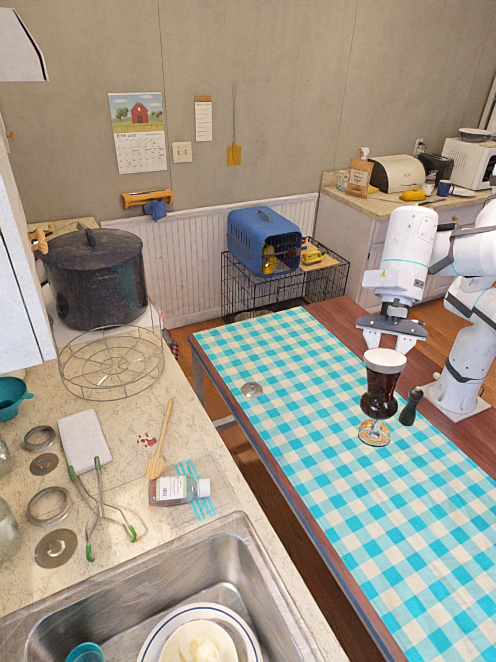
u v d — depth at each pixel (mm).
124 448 1083
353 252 2894
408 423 1350
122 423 1152
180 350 2892
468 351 1296
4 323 588
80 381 1282
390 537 1055
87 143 2206
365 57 2667
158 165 2430
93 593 803
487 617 915
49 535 891
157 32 2086
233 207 2784
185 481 957
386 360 831
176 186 2551
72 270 1342
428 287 3295
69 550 867
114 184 2379
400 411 1414
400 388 1509
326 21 2436
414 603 933
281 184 2883
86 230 1455
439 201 2848
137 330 1510
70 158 2207
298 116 2672
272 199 2892
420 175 3030
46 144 2124
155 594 904
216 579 993
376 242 2751
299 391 1477
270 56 2396
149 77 2175
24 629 750
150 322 1564
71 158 2209
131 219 2510
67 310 1454
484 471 1228
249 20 2247
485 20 2932
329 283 3234
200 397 1894
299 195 2979
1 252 537
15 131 2036
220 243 2904
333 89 2683
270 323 1818
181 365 2763
